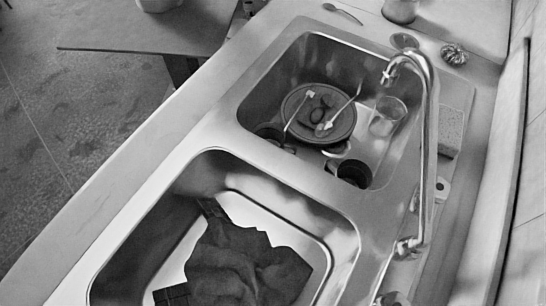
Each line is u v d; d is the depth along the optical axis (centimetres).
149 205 50.2
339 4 82.3
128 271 51.5
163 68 194.4
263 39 73.9
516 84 55.2
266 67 68.1
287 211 61.9
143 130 59.0
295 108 81.1
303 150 76.1
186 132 58.8
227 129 58.7
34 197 144.7
